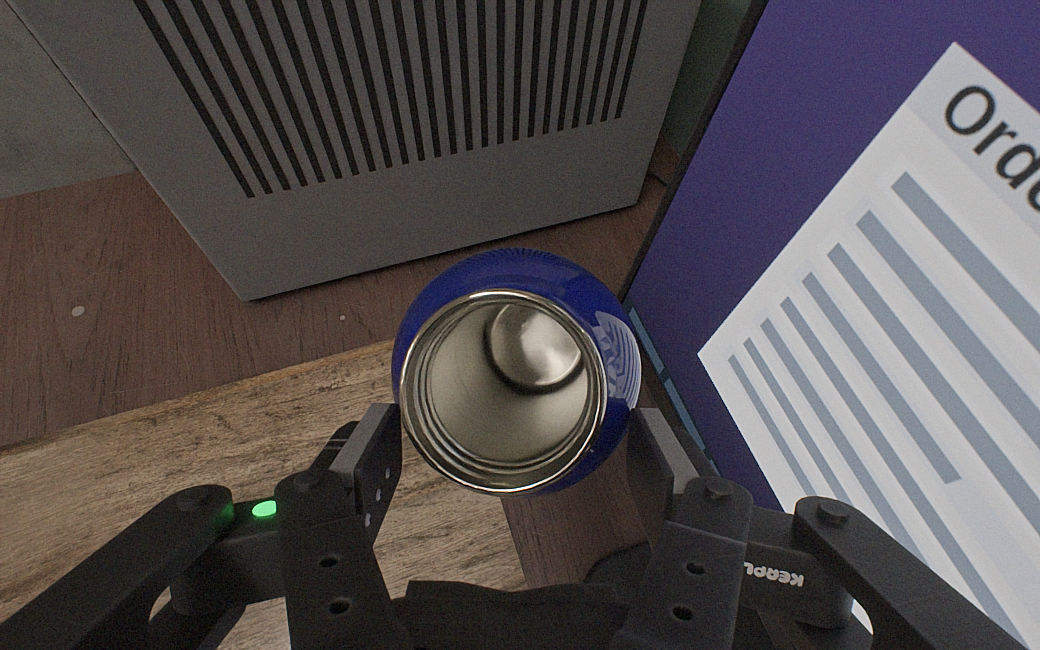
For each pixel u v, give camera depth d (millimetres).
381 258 473
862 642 93
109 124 300
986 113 121
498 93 367
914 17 130
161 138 317
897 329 154
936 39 127
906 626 73
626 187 501
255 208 382
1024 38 111
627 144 452
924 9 128
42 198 529
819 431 192
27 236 506
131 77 284
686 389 272
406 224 447
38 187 1055
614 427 142
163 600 360
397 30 308
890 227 149
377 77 329
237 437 415
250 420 422
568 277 143
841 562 86
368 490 116
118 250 501
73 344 452
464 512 393
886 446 166
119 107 294
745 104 189
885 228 150
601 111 412
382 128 360
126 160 1067
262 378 440
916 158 138
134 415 421
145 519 91
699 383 260
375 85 333
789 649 242
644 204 547
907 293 148
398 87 339
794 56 165
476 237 491
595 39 356
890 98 140
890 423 163
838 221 164
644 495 128
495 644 69
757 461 230
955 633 71
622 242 522
